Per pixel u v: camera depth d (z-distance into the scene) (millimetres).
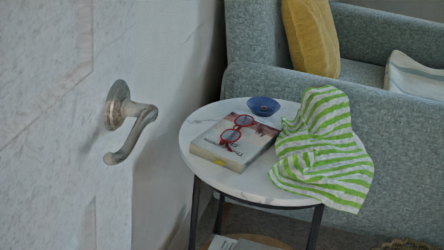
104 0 665
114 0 691
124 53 757
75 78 649
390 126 1592
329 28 1842
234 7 1645
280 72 1663
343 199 1242
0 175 532
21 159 563
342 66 2153
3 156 530
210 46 1737
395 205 1692
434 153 1589
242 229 2008
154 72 1316
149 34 1234
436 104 1587
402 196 1673
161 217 1622
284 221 2065
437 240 1710
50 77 607
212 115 1460
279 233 2008
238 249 1628
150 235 1555
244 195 1206
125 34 746
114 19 704
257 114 1470
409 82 2006
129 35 759
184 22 1447
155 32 1266
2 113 534
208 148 1285
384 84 1997
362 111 1600
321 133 1334
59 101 615
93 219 781
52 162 628
